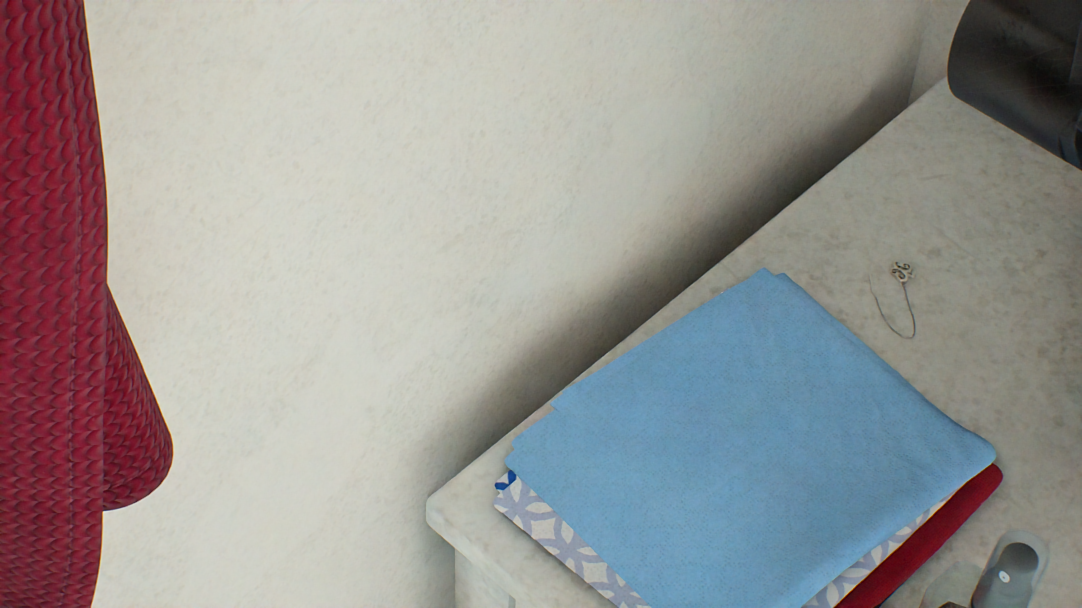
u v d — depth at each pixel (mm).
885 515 741
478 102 684
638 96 781
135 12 511
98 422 450
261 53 567
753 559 738
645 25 749
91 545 488
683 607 731
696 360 812
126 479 554
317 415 725
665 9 755
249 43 559
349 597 846
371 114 634
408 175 676
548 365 868
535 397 877
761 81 870
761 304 835
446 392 801
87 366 432
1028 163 934
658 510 757
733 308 834
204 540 712
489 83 682
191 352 632
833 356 814
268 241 630
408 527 851
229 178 592
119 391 528
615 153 795
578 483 770
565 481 771
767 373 808
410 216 693
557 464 777
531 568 753
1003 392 826
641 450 776
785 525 751
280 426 708
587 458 776
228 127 576
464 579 824
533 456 782
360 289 696
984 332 851
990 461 767
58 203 387
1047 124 533
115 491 556
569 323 859
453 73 659
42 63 360
